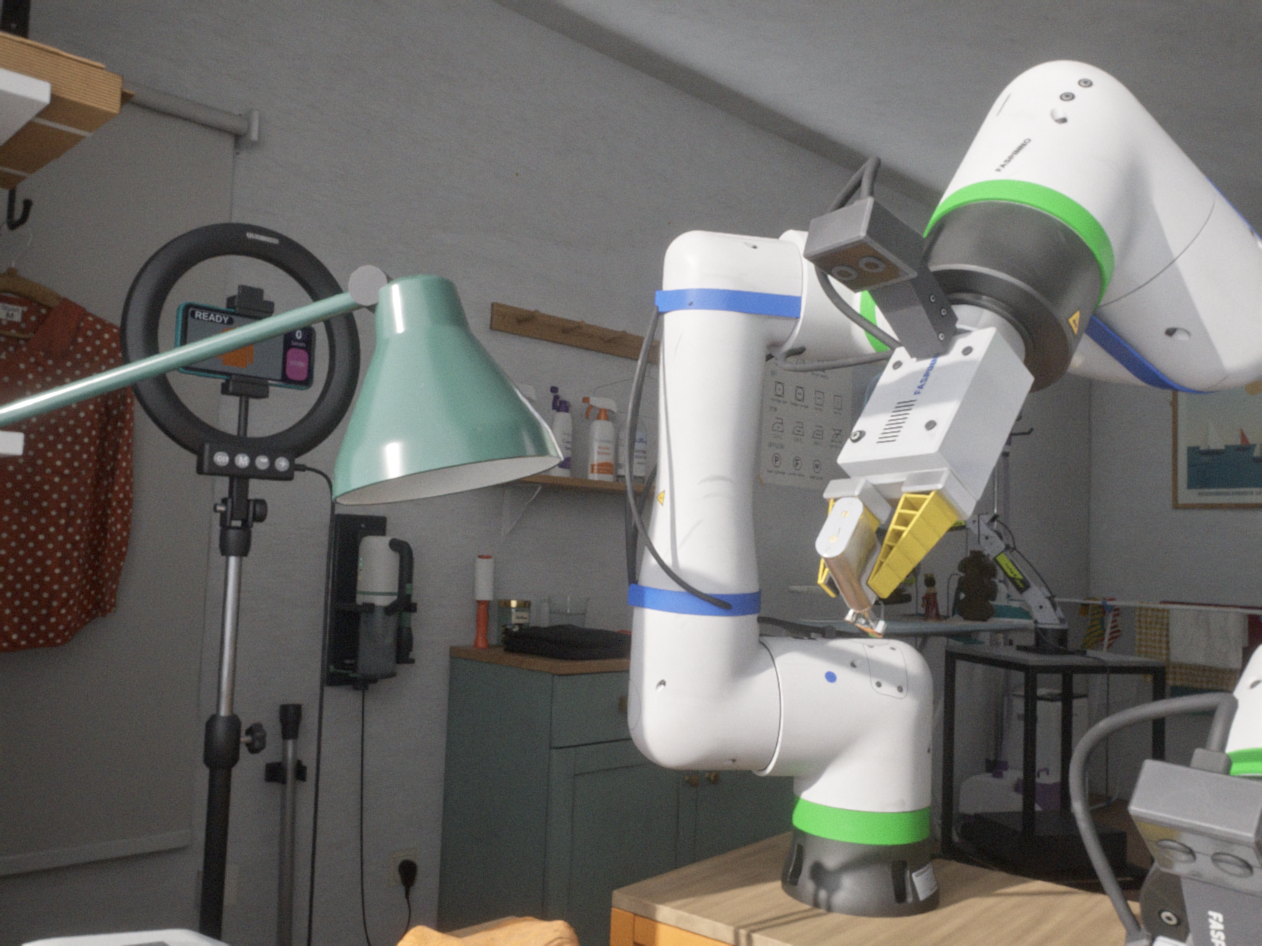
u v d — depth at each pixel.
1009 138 0.598
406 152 2.608
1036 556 4.863
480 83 2.765
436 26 2.675
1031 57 2.984
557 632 2.507
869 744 1.029
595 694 2.432
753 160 3.523
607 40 2.985
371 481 0.522
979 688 4.483
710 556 1.003
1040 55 2.970
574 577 2.954
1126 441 5.173
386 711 2.540
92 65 0.962
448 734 2.631
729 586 1.005
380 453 0.524
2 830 1.950
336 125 2.479
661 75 3.191
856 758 1.031
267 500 2.346
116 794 2.086
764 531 3.526
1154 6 2.688
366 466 0.527
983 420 0.532
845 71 3.116
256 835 2.315
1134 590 5.095
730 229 3.437
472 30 2.751
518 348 2.834
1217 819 0.361
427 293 0.564
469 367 0.550
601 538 3.026
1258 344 0.634
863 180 0.553
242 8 2.328
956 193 0.597
